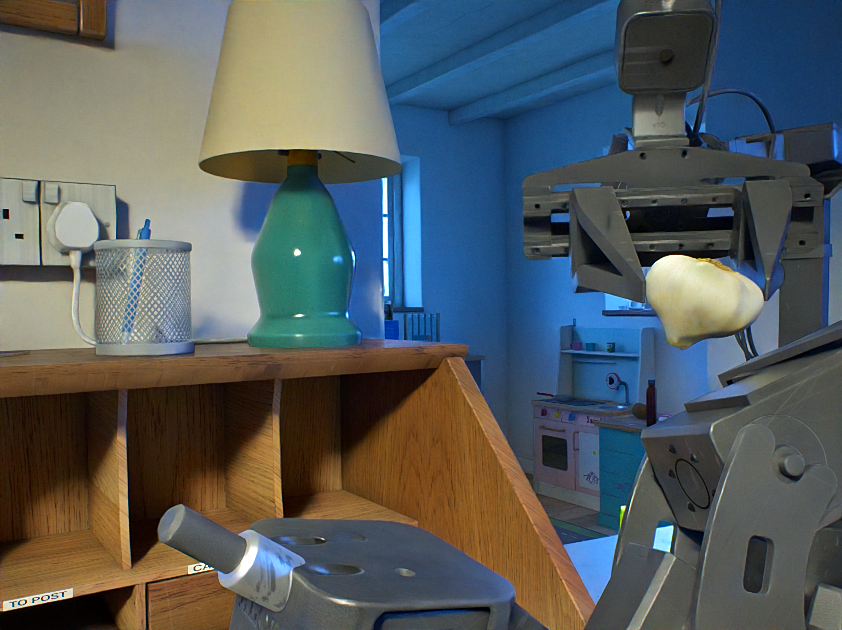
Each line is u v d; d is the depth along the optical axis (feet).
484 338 16.053
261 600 0.469
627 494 11.639
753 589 2.425
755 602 0.628
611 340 13.781
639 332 12.858
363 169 2.917
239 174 2.853
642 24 1.284
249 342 2.581
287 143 2.309
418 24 10.682
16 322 2.595
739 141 1.946
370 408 2.924
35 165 2.623
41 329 2.637
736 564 0.632
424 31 10.959
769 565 0.639
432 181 15.323
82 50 2.701
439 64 12.290
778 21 6.444
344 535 0.562
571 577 2.079
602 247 1.160
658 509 0.806
